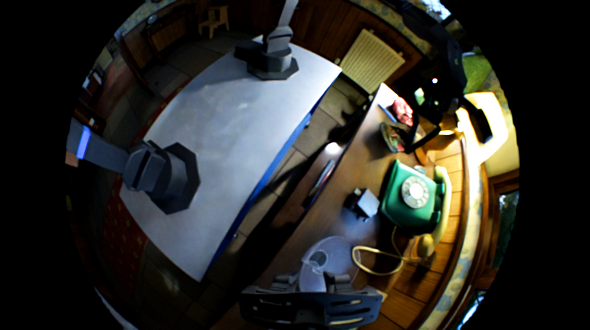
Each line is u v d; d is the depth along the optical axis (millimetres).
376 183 313
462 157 261
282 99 426
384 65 840
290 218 809
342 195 288
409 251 310
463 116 136
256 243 746
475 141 118
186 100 360
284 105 424
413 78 774
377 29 592
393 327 154
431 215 216
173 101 349
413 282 237
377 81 1046
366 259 276
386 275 281
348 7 518
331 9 617
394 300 243
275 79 432
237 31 1249
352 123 651
